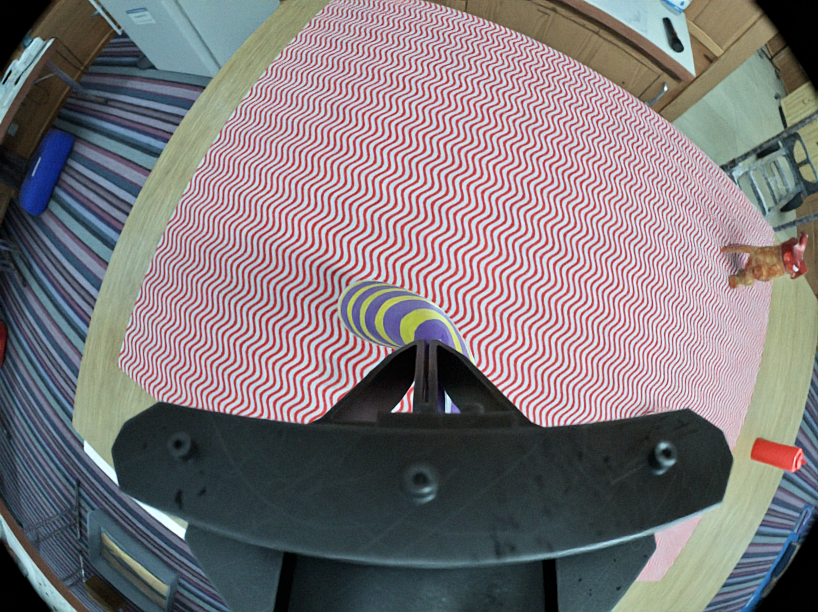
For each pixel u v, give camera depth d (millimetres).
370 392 101
